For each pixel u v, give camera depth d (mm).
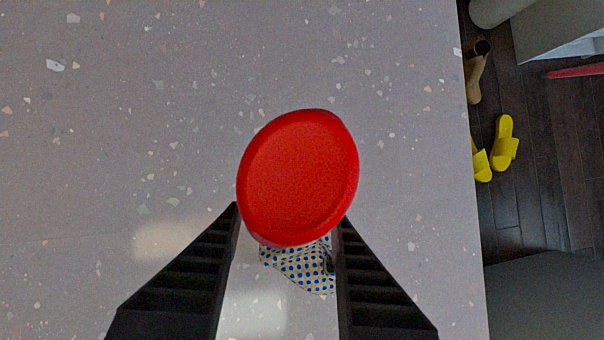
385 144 635
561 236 1574
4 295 529
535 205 1559
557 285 1195
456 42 667
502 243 1525
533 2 1327
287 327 595
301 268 594
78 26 561
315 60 621
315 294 602
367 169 628
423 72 653
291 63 614
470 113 1525
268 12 611
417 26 655
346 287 146
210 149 586
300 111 153
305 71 617
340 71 628
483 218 1515
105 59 566
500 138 1486
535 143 1571
